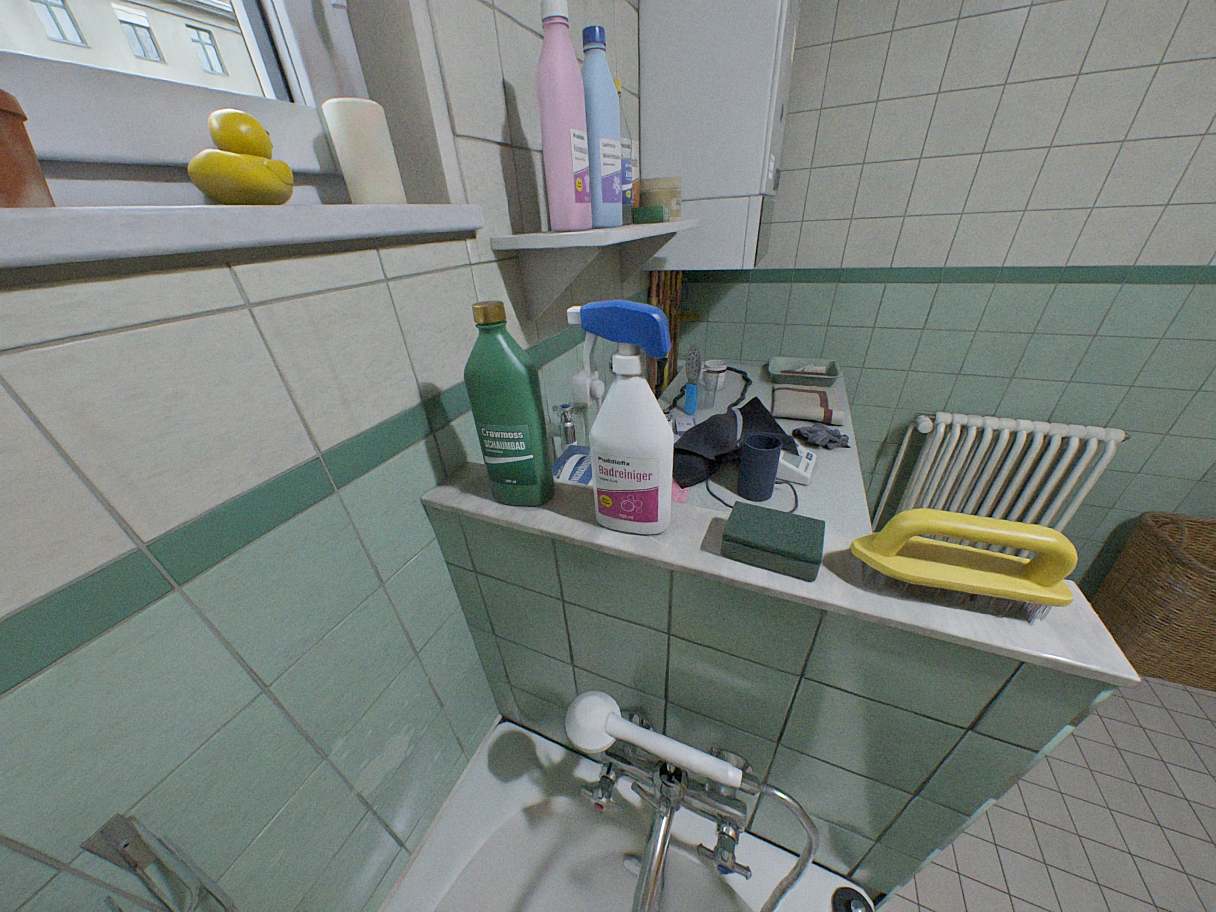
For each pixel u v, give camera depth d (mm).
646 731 544
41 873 296
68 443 277
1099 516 1509
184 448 334
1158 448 1346
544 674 703
